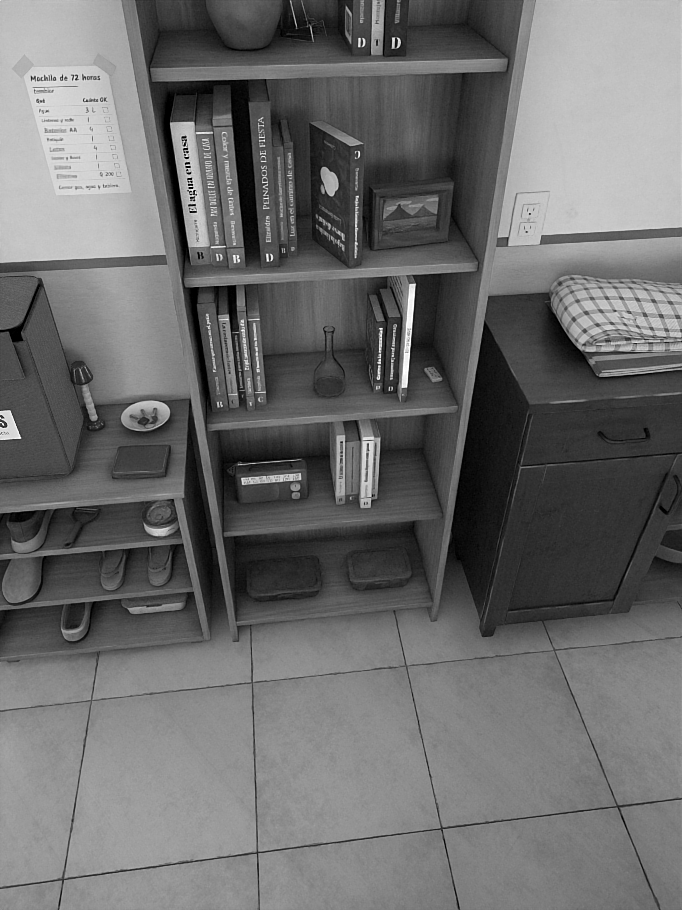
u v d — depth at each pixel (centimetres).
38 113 124.6
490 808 157.6
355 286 153.1
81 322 152.1
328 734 170.2
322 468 180.4
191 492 166.4
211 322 132.0
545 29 125.7
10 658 178.8
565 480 146.5
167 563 175.9
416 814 156.5
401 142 134.3
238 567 197.3
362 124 131.3
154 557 177.6
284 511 169.0
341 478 165.1
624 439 136.4
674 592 185.1
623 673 182.8
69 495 143.4
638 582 173.8
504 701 176.8
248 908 143.0
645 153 142.8
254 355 139.2
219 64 101.6
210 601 189.6
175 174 123.7
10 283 134.0
